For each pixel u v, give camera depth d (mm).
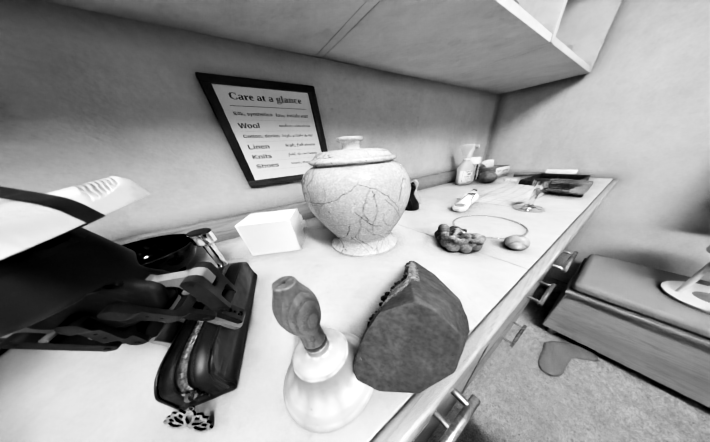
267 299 263
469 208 564
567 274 1070
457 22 362
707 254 704
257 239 368
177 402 140
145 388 168
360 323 216
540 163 959
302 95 460
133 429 143
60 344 135
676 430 582
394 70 562
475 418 640
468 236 318
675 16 576
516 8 348
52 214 79
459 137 912
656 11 594
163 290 134
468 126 919
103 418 150
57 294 97
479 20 361
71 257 103
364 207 266
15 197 76
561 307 789
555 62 596
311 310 106
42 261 94
